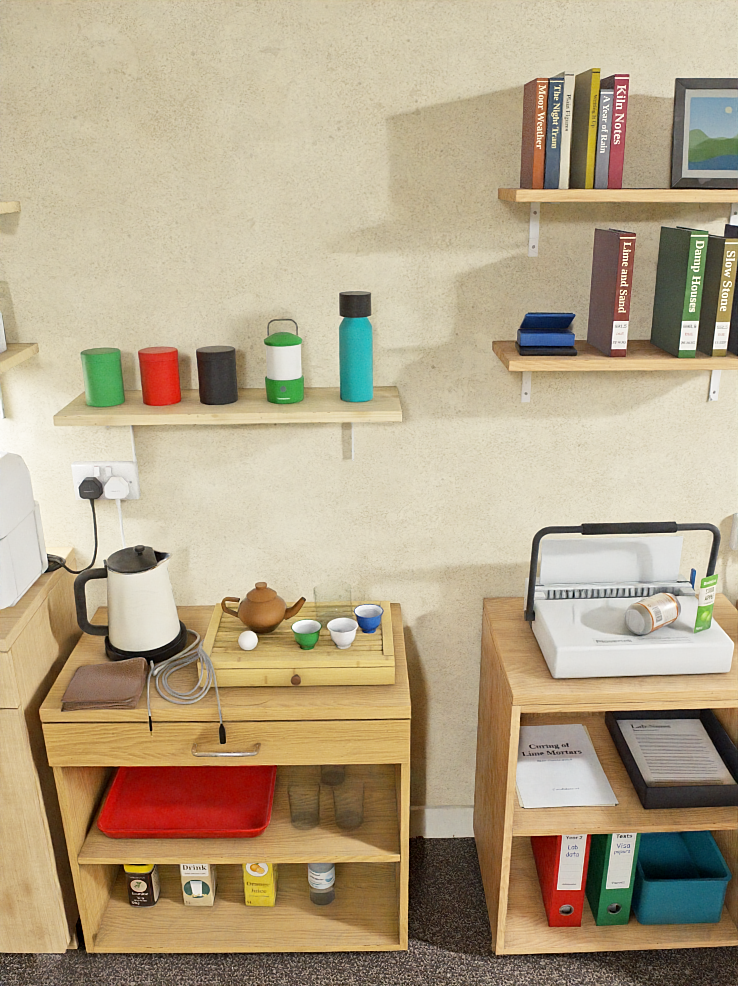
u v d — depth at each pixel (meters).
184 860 1.855
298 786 2.072
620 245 1.641
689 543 2.072
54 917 1.884
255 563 2.076
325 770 2.128
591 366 1.699
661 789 1.844
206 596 2.105
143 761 1.741
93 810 1.975
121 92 1.717
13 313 1.866
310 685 1.767
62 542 2.052
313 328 1.886
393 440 1.975
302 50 1.695
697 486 2.022
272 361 1.765
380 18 1.677
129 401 1.825
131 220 1.803
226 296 1.860
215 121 1.739
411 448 1.982
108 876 2.077
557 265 1.845
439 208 1.803
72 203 1.789
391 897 2.079
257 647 1.805
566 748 2.066
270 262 1.836
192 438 1.968
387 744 1.732
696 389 1.942
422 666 2.179
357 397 1.787
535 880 2.123
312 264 1.839
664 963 1.949
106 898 2.055
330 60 1.702
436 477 2.007
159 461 1.986
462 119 1.743
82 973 1.939
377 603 1.978
